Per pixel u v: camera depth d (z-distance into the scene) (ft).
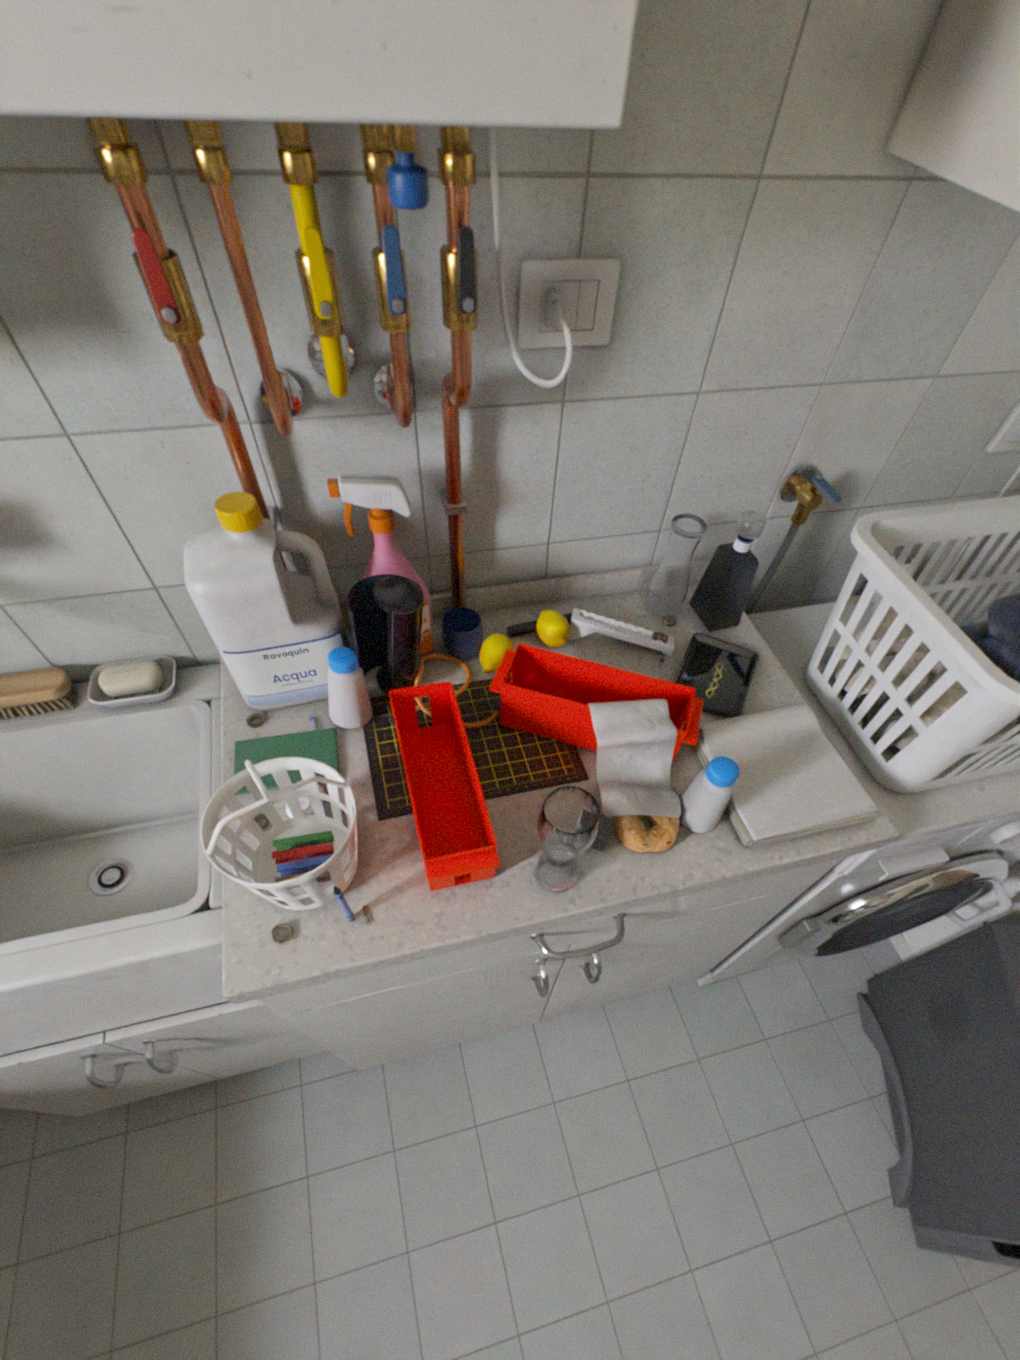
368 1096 4.550
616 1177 4.356
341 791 2.528
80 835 3.456
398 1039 3.763
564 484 2.765
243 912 2.215
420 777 2.562
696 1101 4.662
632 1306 3.963
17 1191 4.109
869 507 3.384
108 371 1.986
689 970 4.421
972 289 2.507
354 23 0.966
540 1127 4.503
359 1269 3.988
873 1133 4.612
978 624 3.460
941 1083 4.150
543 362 2.310
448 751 2.645
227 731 2.666
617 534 3.080
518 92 1.075
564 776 2.626
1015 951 3.820
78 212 1.675
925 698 2.503
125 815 3.427
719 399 2.618
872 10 1.750
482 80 1.052
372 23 0.970
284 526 2.587
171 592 2.703
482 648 2.869
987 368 2.837
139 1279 3.894
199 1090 4.506
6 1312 3.771
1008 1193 3.502
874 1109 4.705
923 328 2.592
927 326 2.589
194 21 0.925
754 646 3.173
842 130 1.961
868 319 2.498
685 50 1.719
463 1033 4.167
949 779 2.837
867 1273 4.133
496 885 2.333
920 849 3.034
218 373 2.069
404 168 1.318
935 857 3.036
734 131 1.893
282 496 2.475
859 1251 4.198
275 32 0.953
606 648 3.099
